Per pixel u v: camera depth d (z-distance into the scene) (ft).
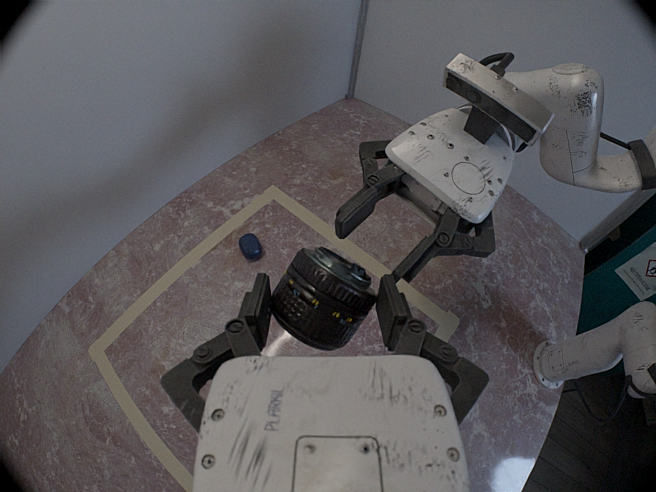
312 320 0.495
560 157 0.701
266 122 2.451
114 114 1.205
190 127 1.790
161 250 1.820
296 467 0.208
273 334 1.605
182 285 1.700
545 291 1.949
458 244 0.597
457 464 0.213
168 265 1.764
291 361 0.338
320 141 2.634
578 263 2.173
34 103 0.705
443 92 2.439
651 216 1.969
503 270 2.019
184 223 1.967
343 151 2.577
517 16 1.385
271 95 2.251
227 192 2.169
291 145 2.562
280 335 1.607
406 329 0.425
